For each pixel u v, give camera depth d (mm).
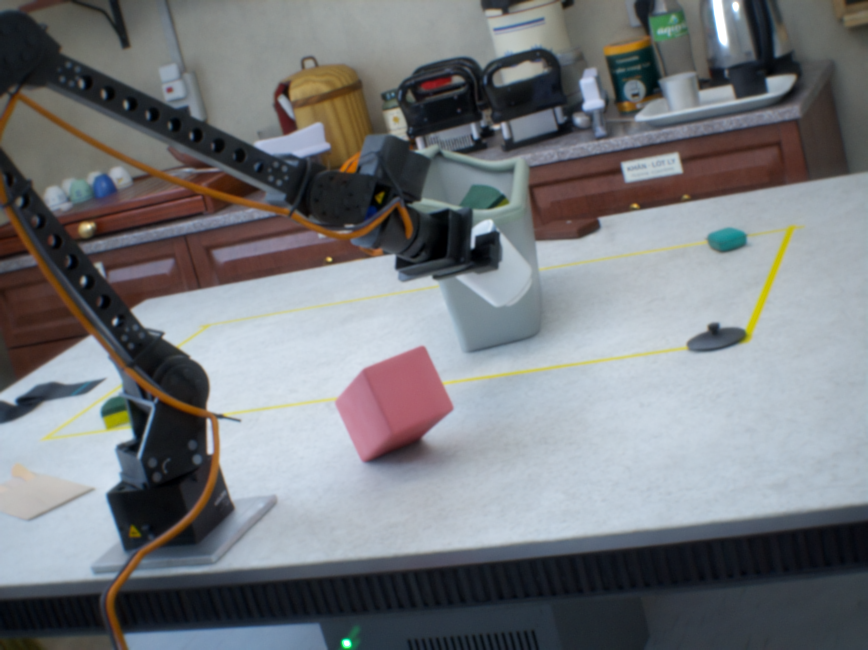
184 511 1600
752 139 2663
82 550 1705
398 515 1570
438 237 1791
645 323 1996
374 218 1719
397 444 1732
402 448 1769
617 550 1362
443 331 2217
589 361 1901
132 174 3710
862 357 1654
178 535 1613
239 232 3078
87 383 2470
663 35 2875
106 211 3197
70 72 1538
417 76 2956
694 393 1690
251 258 3088
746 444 1507
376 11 3361
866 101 3055
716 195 2723
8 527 1853
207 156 1629
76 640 3436
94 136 3714
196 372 1615
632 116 2931
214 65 3539
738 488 1409
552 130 2923
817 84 2807
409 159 1751
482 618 1958
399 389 1661
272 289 2808
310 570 1495
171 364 1609
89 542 1726
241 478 1812
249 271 3099
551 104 2889
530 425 1731
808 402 1570
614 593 1377
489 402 1849
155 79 3605
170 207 3141
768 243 2221
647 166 2745
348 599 1475
